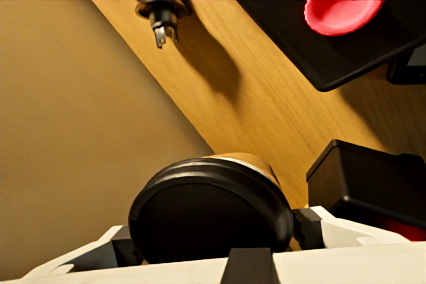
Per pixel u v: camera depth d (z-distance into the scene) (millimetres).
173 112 294
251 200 80
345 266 53
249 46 210
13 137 148
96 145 191
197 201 86
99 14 261
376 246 60
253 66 219
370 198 131
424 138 208
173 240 90
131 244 96
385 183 148
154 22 191
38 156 155
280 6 86
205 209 86
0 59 162
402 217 123
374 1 69
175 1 181
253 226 83
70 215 155
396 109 202
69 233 150
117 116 221
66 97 188
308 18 76
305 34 88
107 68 236
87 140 187
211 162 91
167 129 271
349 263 54
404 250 57
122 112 228
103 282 57
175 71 247
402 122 206
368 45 84
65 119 180
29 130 157
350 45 86
